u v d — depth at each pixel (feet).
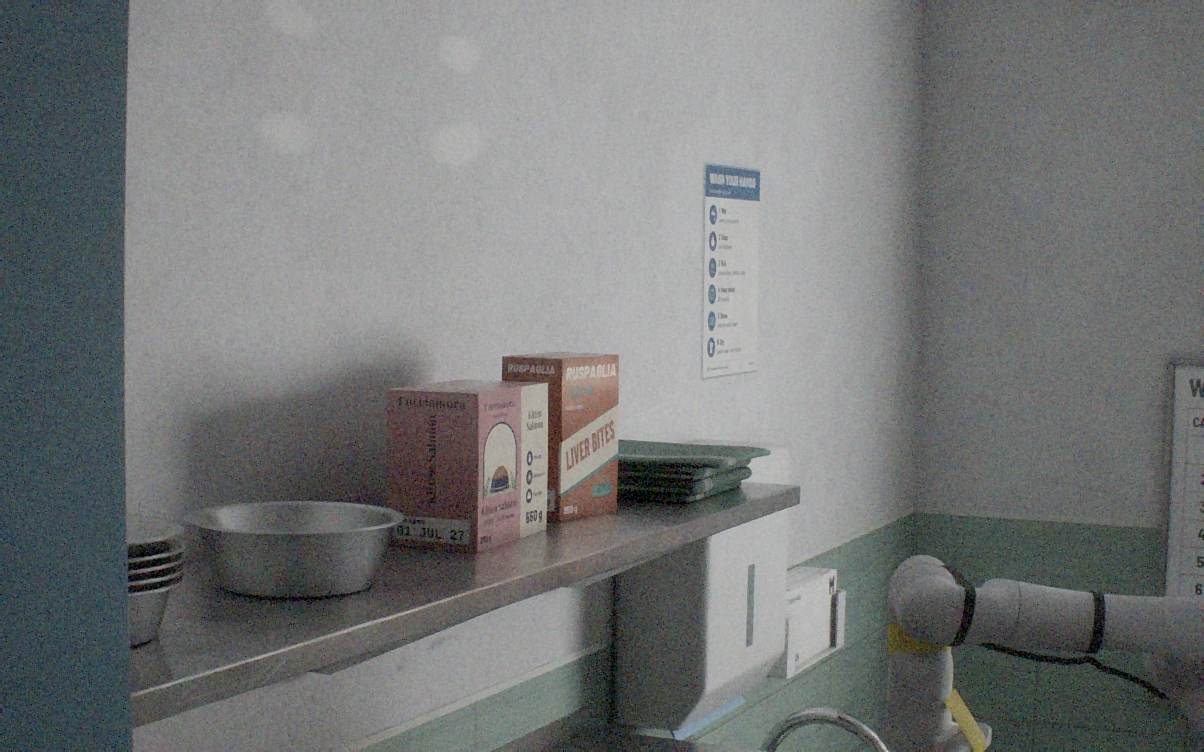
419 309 5.934
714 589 7.205
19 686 2.730
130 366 4.654
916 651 6.129
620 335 7.314
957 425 11.096
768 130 8.717
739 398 8.505
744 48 8.403
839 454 9.876
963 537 11.112
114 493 2.927
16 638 2.723
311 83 5.329
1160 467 10.527
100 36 2.843
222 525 4.700
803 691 9.529
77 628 2.852
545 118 6.664
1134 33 10.453
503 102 6.377
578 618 7.076
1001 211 10.897
